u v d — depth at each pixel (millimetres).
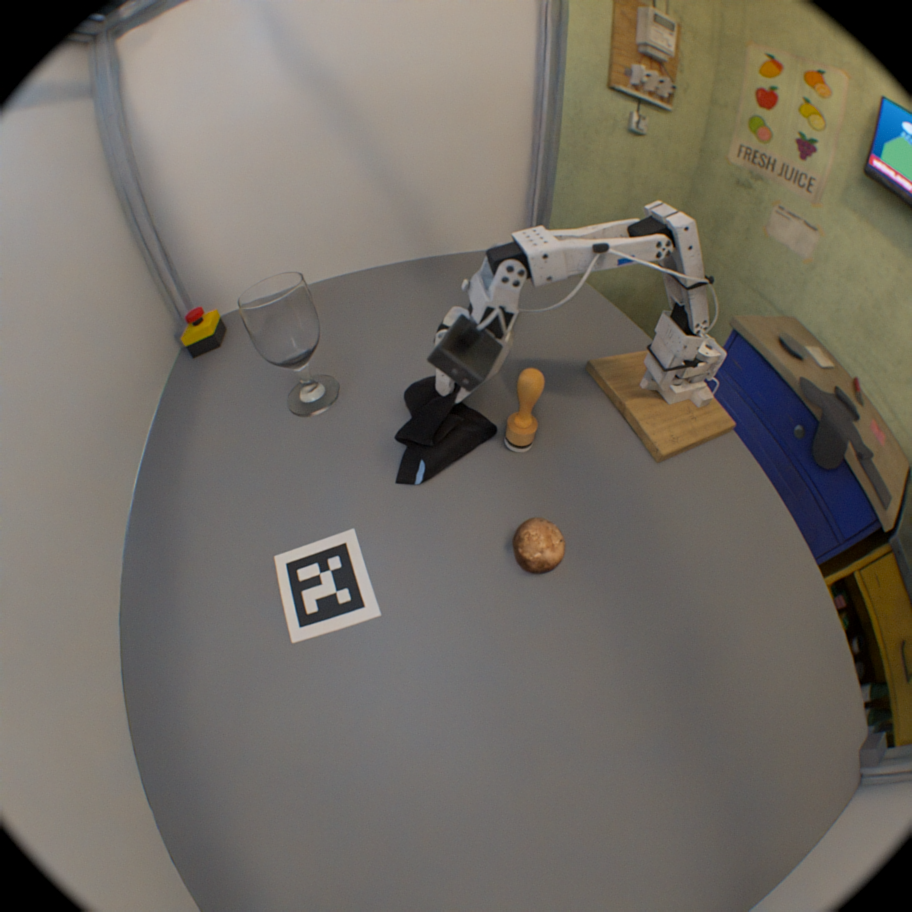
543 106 390
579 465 353
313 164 412
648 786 169
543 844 149
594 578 285
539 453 362
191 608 258
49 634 121
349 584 284
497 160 507
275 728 205
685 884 84
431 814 171
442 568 294
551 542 270
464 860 142
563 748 202
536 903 106
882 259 272
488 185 554
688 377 374
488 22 225
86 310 235
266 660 239
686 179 819
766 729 172
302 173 419
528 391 291
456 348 227
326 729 210
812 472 511
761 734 170
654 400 387
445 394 358
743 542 293
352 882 120
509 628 263
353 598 277
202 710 201
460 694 232
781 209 547
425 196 543
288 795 168
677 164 761
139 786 122
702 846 111
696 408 382
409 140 431
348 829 156
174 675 215
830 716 148
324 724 212
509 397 409
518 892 117
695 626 250
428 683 237
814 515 518
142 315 383
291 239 521
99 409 277
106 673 176
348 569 292
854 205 269
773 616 240
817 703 166
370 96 332
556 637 257
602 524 314
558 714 219
